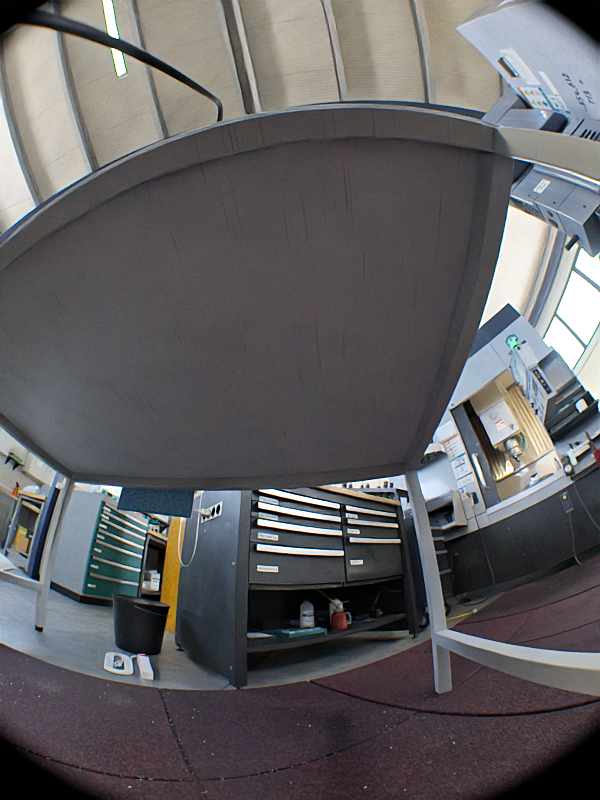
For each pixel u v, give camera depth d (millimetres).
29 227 217
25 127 1388
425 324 426
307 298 392
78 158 2277
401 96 2093
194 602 898
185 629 858
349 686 497
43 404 568
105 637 716
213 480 865
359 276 364
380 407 596
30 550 1495
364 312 411
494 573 1538
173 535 1747
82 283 336
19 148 1586
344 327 433
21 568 1431
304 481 825
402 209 286
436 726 189
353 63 1821
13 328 373
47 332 396
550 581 974
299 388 541
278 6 1093
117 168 199
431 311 406
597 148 58
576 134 290
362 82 2046
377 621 1026
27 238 227
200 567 986
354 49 1629
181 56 1617
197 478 876
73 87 1328
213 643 665
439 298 386
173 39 1333
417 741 159
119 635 680
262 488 849
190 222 295
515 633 515
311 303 398
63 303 356
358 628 913
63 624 640
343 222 305
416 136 189
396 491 1885
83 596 1287
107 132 2177
